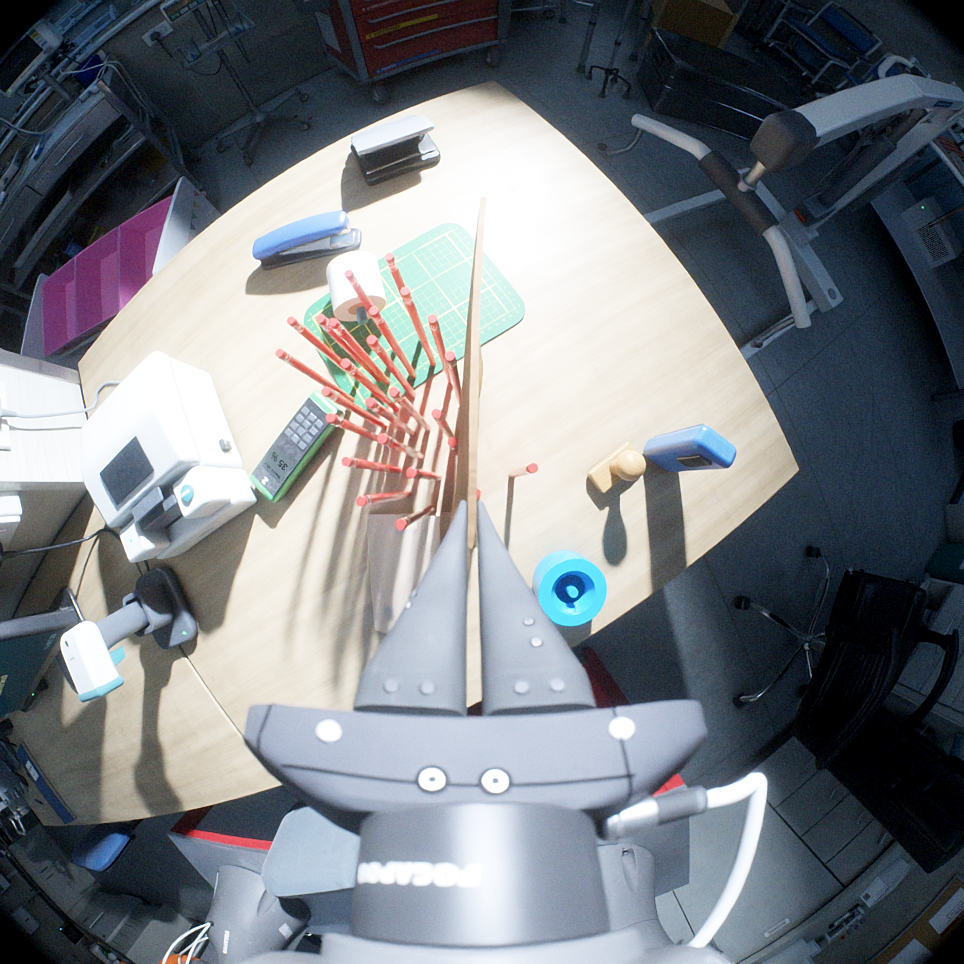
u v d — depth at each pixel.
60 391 0.402
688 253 1.212
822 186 1.220
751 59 1.212
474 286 0.205
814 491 1.224
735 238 1.214
